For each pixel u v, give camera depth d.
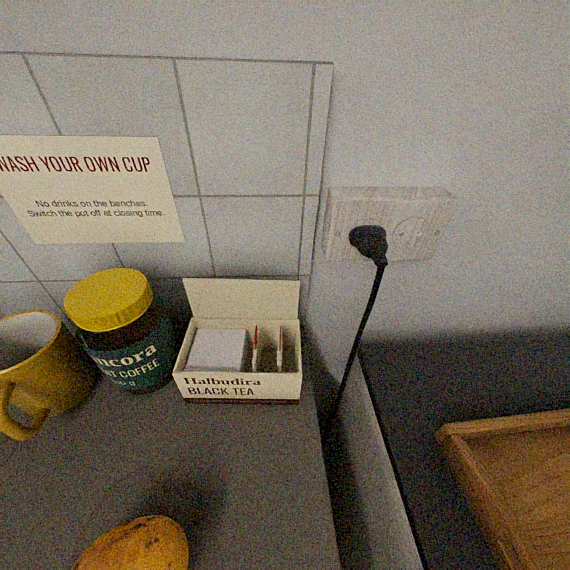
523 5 0.193
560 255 0.356
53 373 0.268
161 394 0.320
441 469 0.266
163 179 0.245
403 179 0.273
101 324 0.236
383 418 0.301
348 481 0.441
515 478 0.254
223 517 0.239
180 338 0.381
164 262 0.306
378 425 0.314
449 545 0.225
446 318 0.429
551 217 0.315
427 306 0.406
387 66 0.211
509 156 0.265
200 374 0.270
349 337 0.445
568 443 0.278
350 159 0.256
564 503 0.241
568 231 0.330
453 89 0.224
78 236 0.277
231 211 0.271
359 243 0.254
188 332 0.308
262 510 0.243
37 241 0.278
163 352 0.292
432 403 0.315
